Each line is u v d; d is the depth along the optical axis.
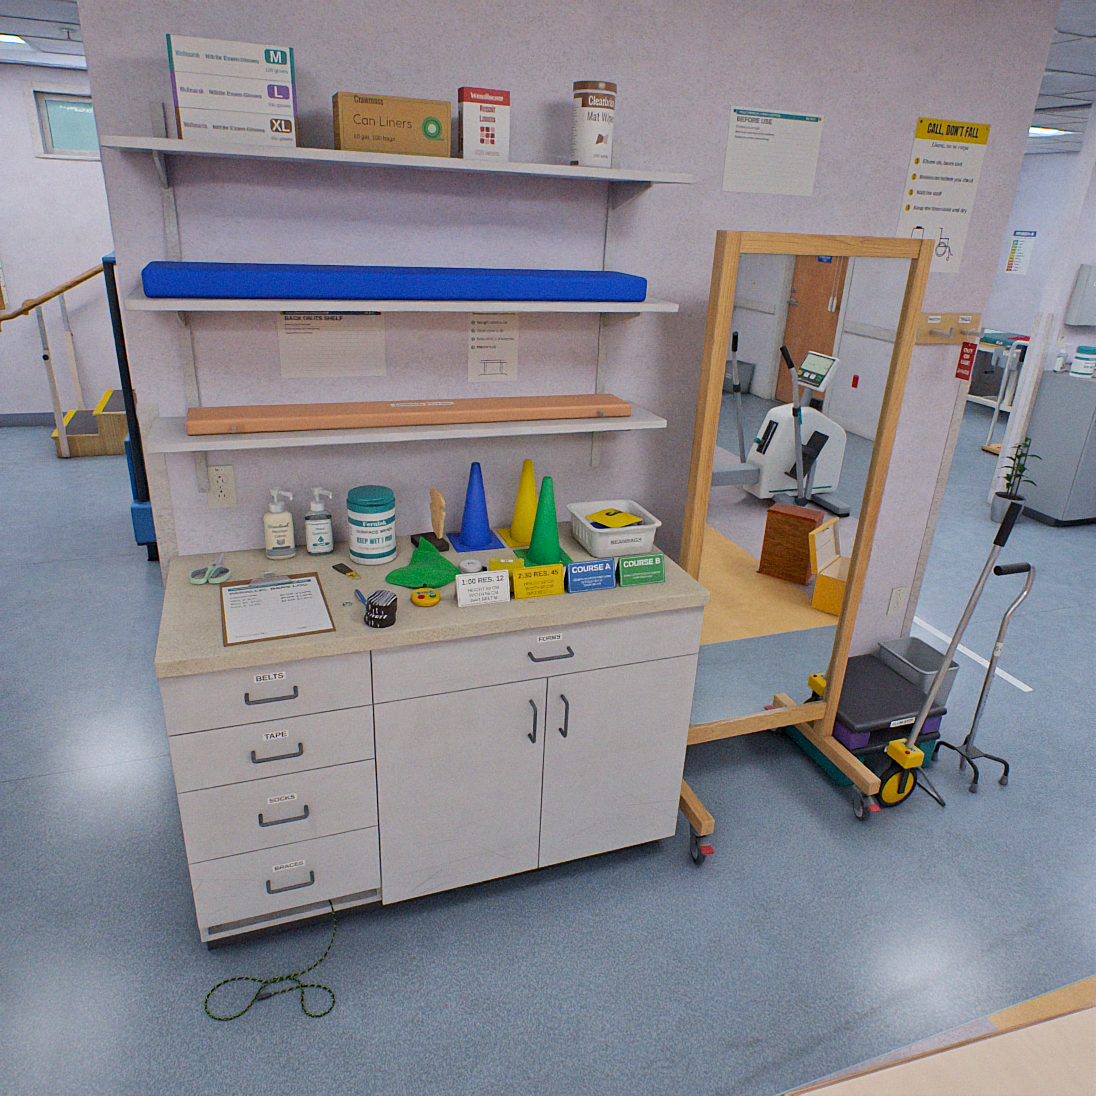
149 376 1.942
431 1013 1.939
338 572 2.072
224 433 1.855
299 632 1.772
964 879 2.416
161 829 2.452
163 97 1.750
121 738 2.845
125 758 2.747
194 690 1.706
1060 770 2.925
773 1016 1.974
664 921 2.222
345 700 1.839
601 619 2.002
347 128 1.729
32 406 6.354
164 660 1.650
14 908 2.162
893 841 2.550
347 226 1.970
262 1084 1.767
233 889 1.925
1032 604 4.208
